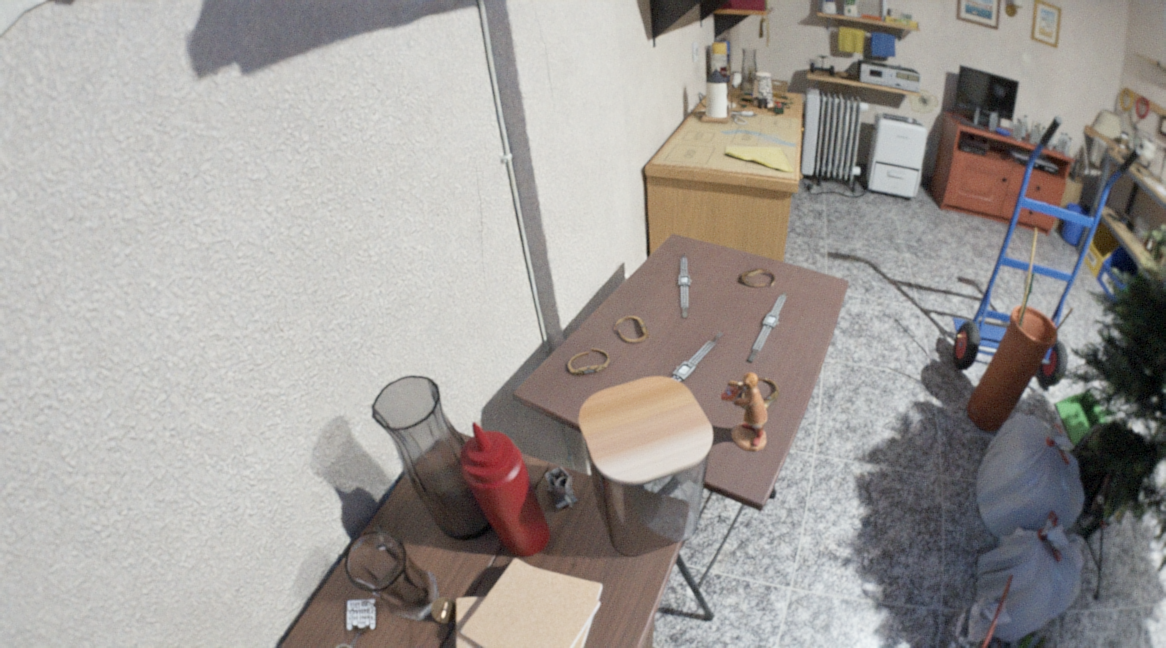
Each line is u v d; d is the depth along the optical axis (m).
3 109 0.116
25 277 0.163
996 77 2.019
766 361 0.718
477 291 0.711
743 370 0.710
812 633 0.938
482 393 0.769
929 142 2.663
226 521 0.349
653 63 1.270
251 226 0.355
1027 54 1.913
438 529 0.513
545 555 0.480
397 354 0.571
